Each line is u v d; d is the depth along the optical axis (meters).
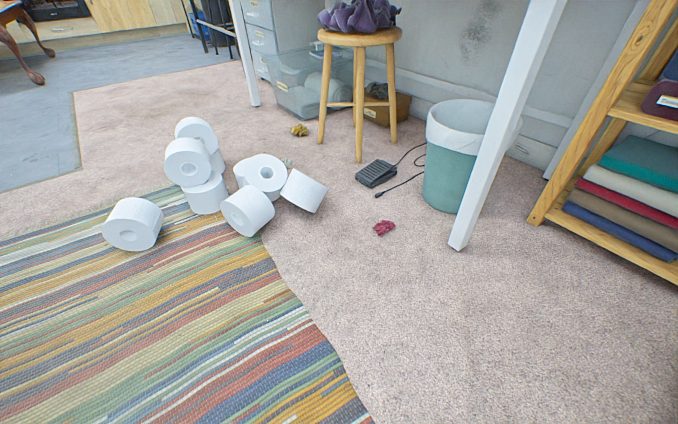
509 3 1.022
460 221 0.785
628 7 0.805
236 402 0.574
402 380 0.597
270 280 0.789
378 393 0.580
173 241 0.909
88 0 2.882
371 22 0.936
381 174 1.087
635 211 0.732
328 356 0.634
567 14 0.912
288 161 1.237
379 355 0.635
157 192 1.106
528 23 0.485
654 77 0.780
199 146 0.944
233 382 0.601
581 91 0.962
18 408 0.577
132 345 0.666
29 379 0.617
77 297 0.766
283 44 1.704
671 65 0.581
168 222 0.977
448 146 0.811
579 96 0.971
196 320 0.707
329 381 0.597
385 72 1.617
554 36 0.960
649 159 0.733
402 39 1.440
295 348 0.650
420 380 0.596
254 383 0.598
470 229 0.795
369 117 1.527
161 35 3.406
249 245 0.887
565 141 0.989
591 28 0.882
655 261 0.729
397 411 0.557
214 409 0.566
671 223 0.686
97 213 1.023
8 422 0.560
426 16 1.290
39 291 0.784
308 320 0.699
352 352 0.642
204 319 0.709
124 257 0.866
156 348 0.659
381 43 0.965
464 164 0.825
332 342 0.660
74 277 0.816
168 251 0.879
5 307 0.750
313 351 0.643
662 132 0.851
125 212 0.814
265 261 0.839
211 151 1.091
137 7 3.115
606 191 0.768
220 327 0.692
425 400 0.569
